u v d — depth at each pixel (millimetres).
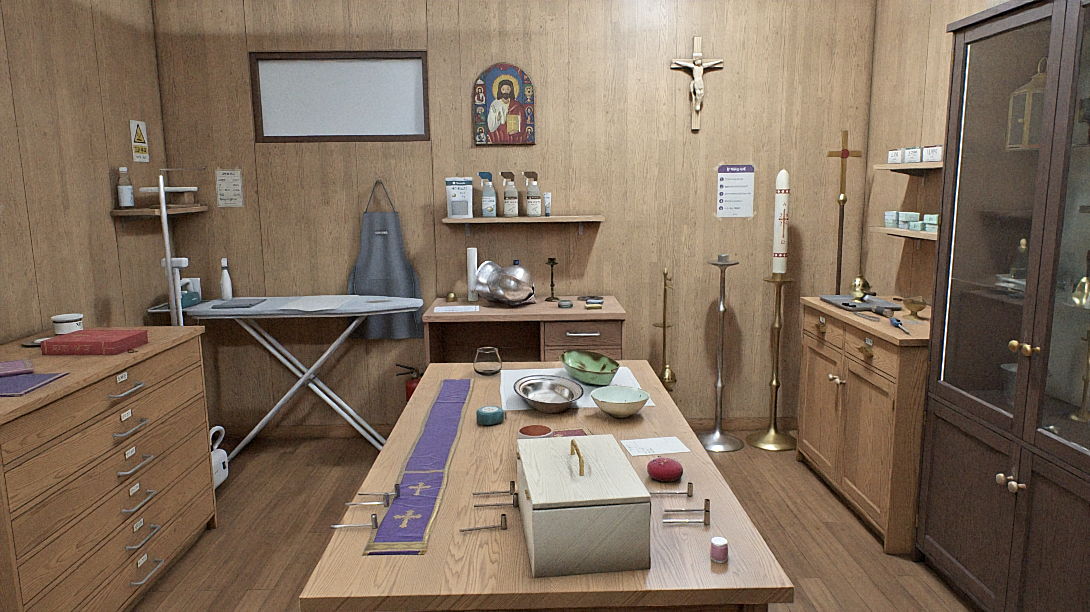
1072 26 1976
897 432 2827
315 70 4026
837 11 3981
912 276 3640
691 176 4113
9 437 1943
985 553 2407
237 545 3042
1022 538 2209
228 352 4230
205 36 3940
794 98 4053
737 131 4077
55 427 2130
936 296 2661
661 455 1716
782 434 4139
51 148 3074
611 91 4028
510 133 4034
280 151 4047
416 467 1650
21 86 2898
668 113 4054
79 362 2449
